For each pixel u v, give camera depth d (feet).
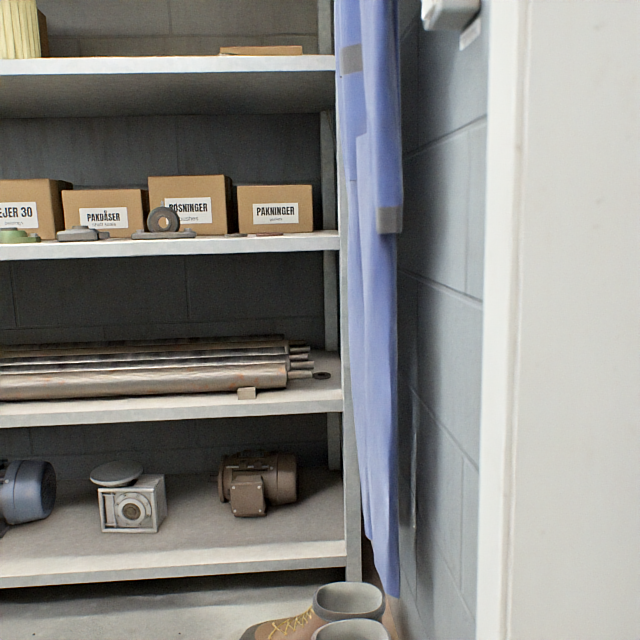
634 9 1.666
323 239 4.045
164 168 5.468
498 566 1.972
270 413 4.236
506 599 1.982
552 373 1.839
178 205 4.781
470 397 2.325
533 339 1.816
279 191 4.813
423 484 3.185
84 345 5.366
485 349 2.019
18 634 4.270
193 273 5.652
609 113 1.711
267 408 4.228
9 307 5.595
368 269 2.761
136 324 5.701
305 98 4.759
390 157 2.484
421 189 2.984
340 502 5.283
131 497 4.805
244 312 5.750
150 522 4.867
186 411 4.192
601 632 2.014
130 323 5.696
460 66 2.294
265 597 4.608
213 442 5.958
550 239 1.765
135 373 4.329
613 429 1.886
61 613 4.486
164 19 5.248
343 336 4.166
